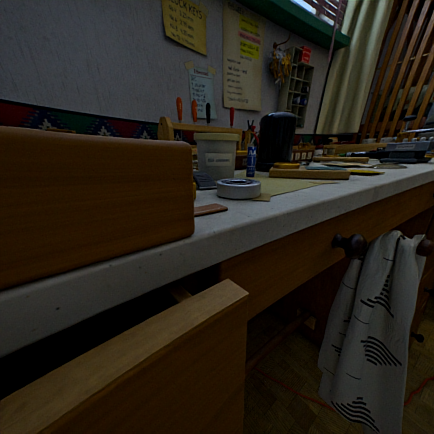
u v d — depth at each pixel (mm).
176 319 98
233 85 889
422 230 750
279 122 421
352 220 301
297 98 1081
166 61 715
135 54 661
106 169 88
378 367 551
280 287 223
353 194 258
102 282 98
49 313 89
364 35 1227
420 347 1194
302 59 1033
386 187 321
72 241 87
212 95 840
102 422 77
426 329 1305
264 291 205
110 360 82
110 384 76
